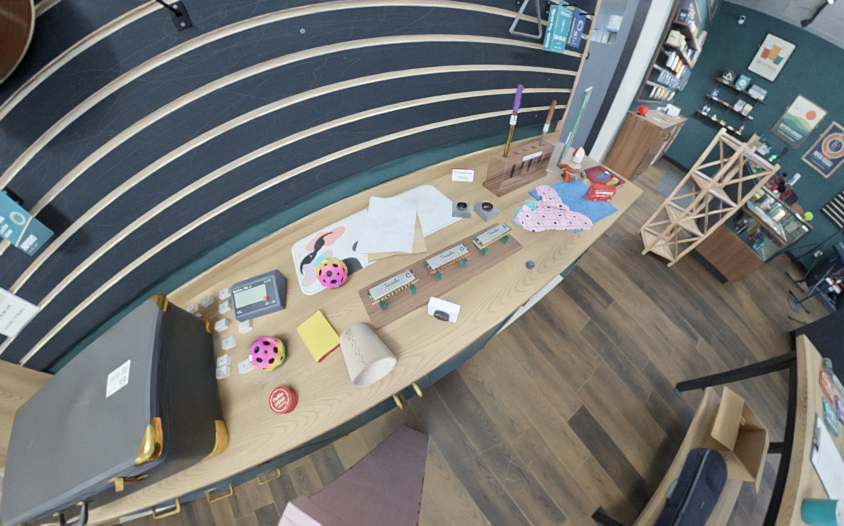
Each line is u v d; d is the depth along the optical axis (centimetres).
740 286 120.3
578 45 48.2
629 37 99.9
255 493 69.6
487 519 66.5
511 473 78.4
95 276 24.0
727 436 42.2
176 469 19.0
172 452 16.6
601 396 94.2
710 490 34.3
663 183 227.2
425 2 30.2
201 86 21.8
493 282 45.1
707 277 131.2
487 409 98.1
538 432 88.6
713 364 88.6
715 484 34.1
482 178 68.7
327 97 36.2
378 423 96.0
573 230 52.9
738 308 108.0
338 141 44.6
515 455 83.3
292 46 25.9
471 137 65.1
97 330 29.5
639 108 147.3
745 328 96.3
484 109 58.9
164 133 22.3
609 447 77.7
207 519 55.3
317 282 46.6
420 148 58.5
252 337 38.9
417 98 46.5
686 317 113.0
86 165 15.3
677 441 69.3
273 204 45.8
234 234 45.6
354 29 28.7
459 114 56.1
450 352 37.0
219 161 32.0
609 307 125.7
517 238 52.2
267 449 26.6
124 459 11.4
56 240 15.3
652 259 147.5
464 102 53.7
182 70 18.3
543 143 61.8
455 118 56.6
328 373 35.1
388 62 36.7
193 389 25.8
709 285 126.1
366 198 59.5
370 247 51.5
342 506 19.2
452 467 82.5
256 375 34.3
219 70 22.0
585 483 69.7
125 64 12.0
